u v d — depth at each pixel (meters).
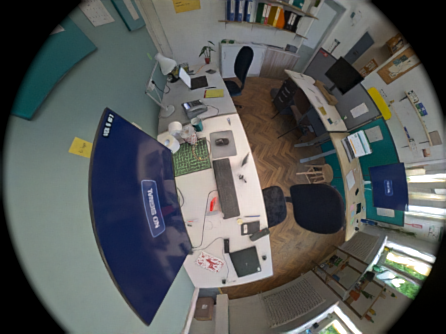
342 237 1.099
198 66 0.768
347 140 0.608
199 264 0.484
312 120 1.252
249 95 1.523
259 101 1.502
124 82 0.249
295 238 1.168
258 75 1.581
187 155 0.592
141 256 0.125
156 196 0.263
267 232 0.499
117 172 0.133
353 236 1.006
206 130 0.619
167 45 0.645
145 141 0.243
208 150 0.599
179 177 0.576
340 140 0.622
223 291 1.020
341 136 0.631
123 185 0.145
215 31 0.652
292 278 1.027
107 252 0.063
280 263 1.104
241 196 0.562
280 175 1.310
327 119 0.655
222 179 0.558
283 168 1.325
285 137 1.396
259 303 0.791
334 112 0.696
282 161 1.339
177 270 0.208
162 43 0.580
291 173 1.314
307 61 1.111
